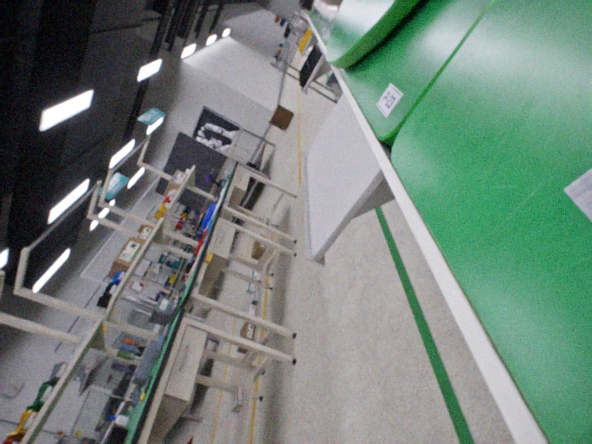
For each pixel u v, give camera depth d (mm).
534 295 180
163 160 11619
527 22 284
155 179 8567
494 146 256
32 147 5800
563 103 217
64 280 8162
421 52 458
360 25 683
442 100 353
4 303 7134
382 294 1711
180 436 4115
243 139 11214
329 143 713
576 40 229
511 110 256
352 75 746
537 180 209
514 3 313
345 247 2319
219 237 2799
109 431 3631
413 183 334
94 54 5312
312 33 2322
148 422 1553
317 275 2537
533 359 167
